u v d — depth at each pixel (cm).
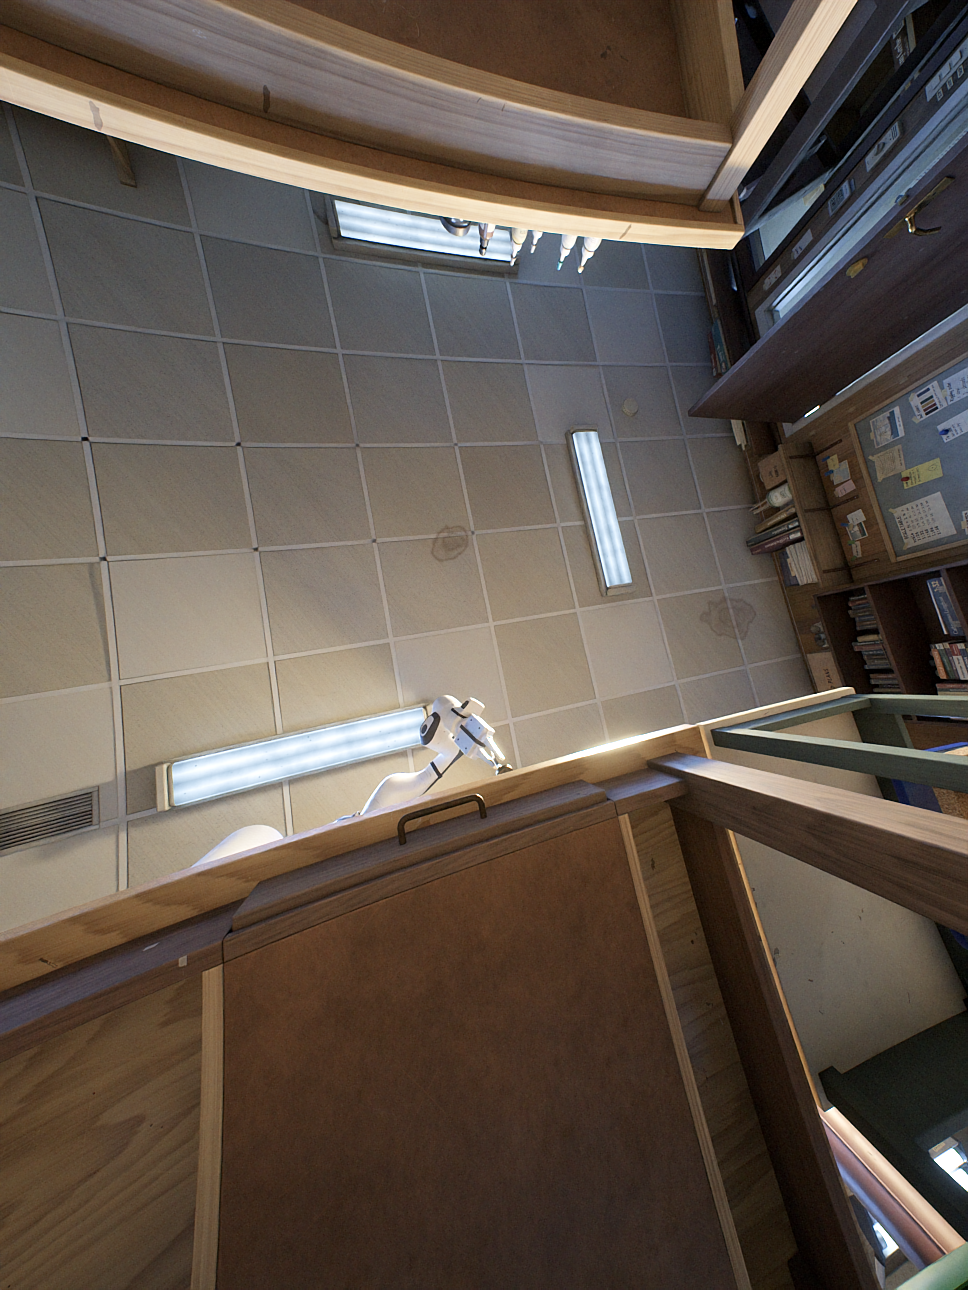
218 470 215.1
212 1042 43.5
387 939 48.6
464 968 50.2
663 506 289.5
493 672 235.2
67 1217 47.4
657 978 56.3
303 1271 43.3
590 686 250.1
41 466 196.8
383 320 255.4
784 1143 62.6
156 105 66.3
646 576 275.5
